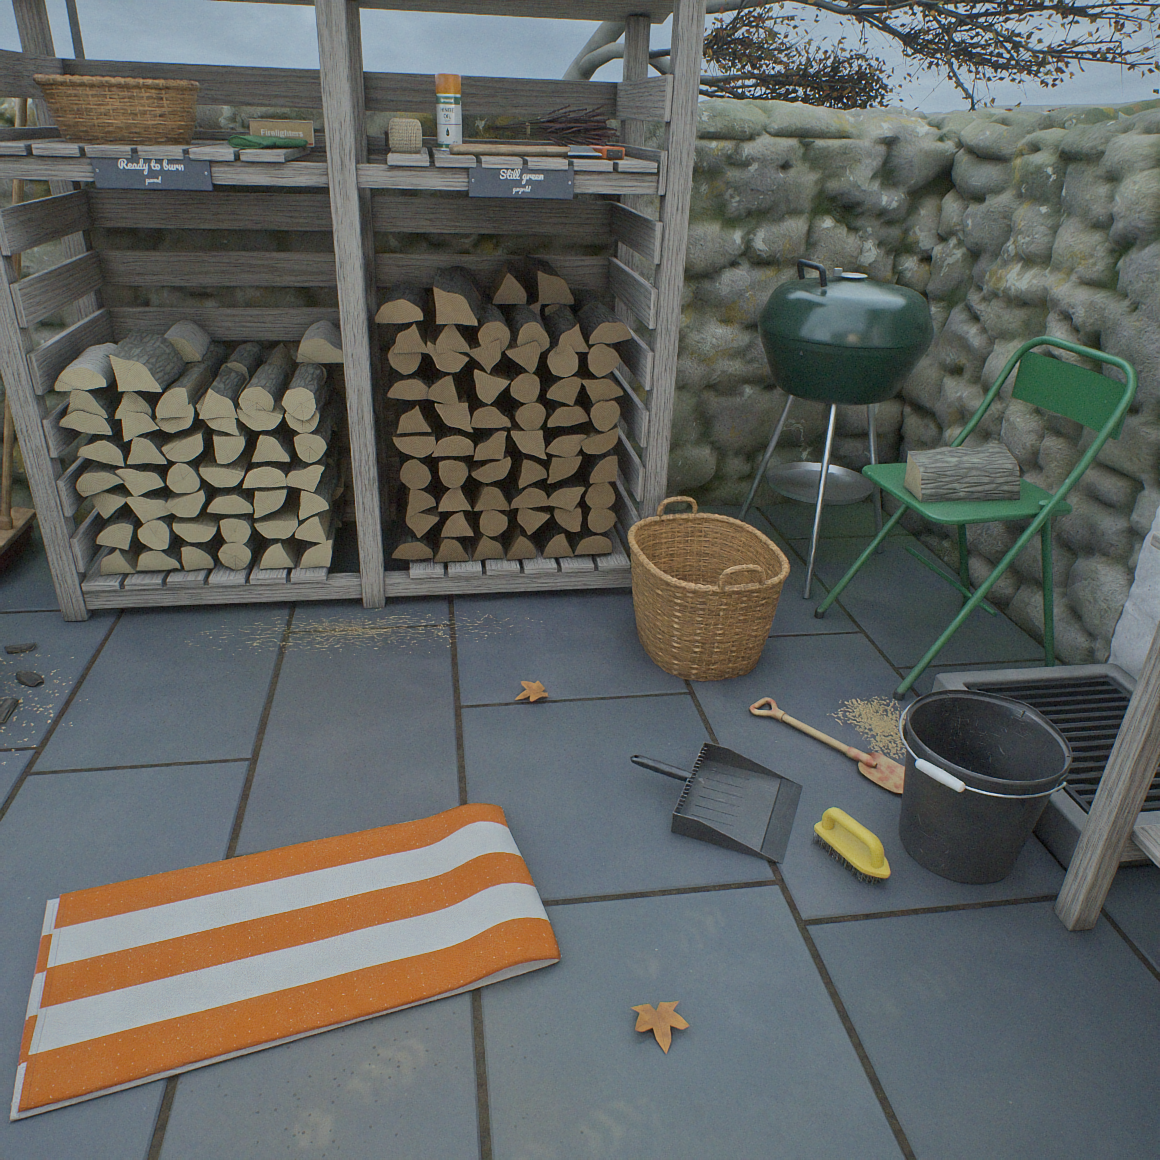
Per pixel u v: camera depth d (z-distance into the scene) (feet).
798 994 4.730
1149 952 5.050
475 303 7.665
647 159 7.327
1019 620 8.399
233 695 6.966
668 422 7.866
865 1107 4.196
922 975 4.861
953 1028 4.581
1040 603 8.141
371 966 4.709
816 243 9.526
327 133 6.499
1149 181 6.752
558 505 8.227
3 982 4.638
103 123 6.625
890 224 9.589
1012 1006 4.708
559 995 4.676
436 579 8.233
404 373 7.493
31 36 7.425
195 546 7.918
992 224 8.586
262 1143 3.964
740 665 7.347
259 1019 4.426
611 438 7.996
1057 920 5.232
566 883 5.365
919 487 6.961
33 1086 4.092
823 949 4.993
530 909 4.989
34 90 7.068
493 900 5.000
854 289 7.913
